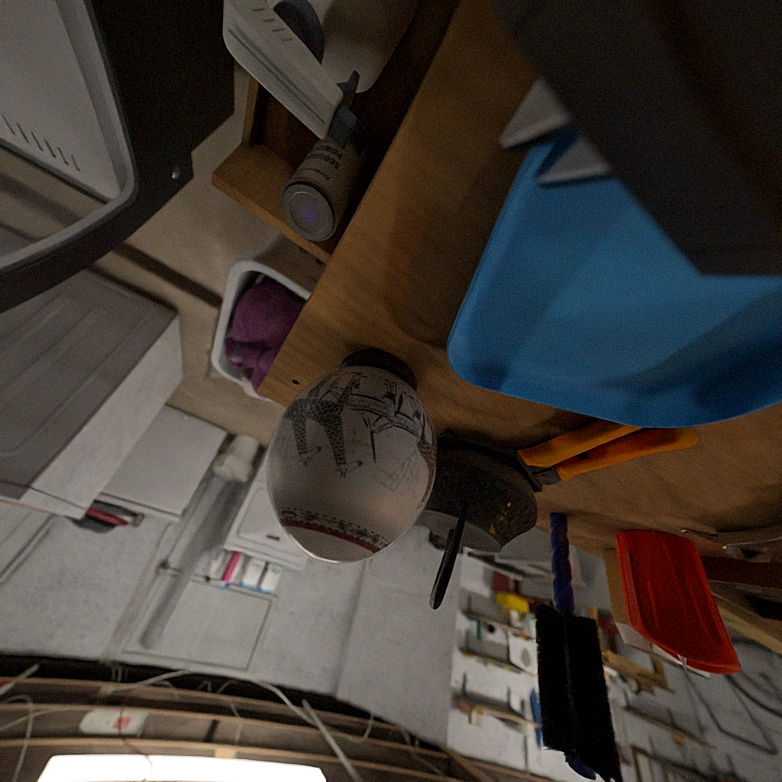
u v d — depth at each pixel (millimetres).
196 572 3339
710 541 427
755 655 4699
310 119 238
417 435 221
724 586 518
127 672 2800
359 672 3595
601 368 233
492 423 327
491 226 174
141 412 1746
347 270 218
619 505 409
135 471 2633
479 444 339
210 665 3161
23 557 2850
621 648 4661
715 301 179
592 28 63
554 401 243
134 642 2974
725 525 383
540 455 327
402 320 243
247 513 2786
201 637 3185
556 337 220
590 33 64
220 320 1067
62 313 1388
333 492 196
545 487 420
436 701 3296
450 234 182
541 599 3912
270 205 494
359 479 196
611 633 4421
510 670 3709
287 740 2497
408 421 221
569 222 163
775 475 290
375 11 272
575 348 224
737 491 322
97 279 1491
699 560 430
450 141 149
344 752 2642
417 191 169
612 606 513
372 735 3125
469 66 131
